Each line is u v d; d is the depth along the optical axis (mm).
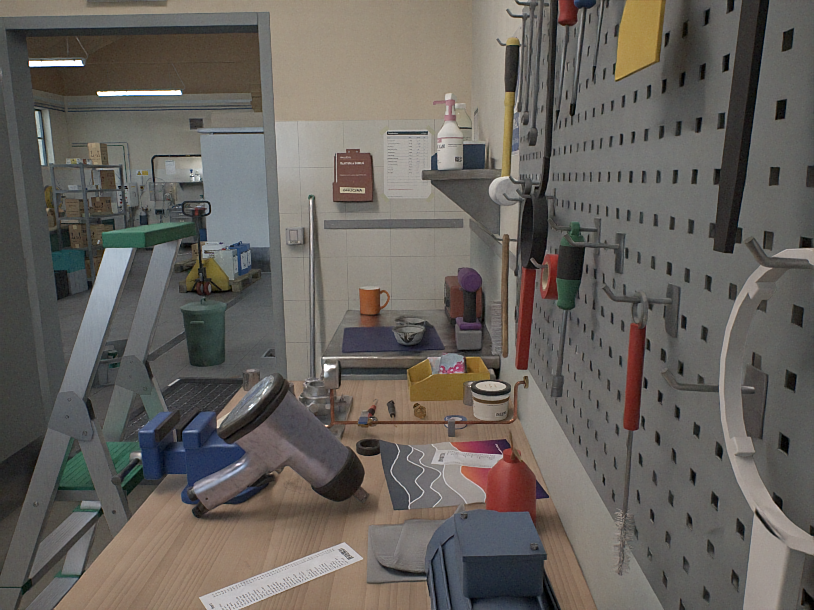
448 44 2775
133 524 1064
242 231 10034
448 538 766
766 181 393
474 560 630
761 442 401
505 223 1728
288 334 3041
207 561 958
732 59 435
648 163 595
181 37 13513
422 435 1416
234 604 859
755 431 404
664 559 563
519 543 650
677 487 534
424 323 2224
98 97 13788
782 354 377
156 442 1138
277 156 2883
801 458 359
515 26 1524
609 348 724
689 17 503
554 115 1007
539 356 1149
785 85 372
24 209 2953
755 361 443
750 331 414
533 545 639
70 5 2780
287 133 2863
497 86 1881
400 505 1113
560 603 854
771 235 421
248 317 6978
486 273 2232
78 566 2181
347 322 2305
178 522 1069
